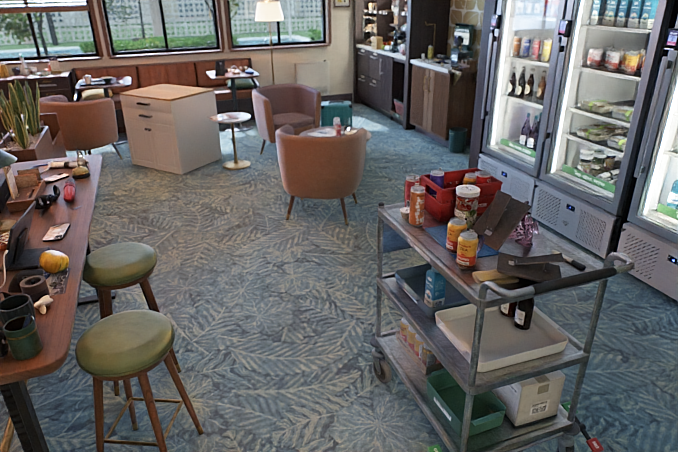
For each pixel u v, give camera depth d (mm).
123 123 6898
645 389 2480
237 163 5598
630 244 3301
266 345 2833
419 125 6507
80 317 3104
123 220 4374
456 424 1931
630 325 2936
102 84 6144
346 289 3333
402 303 2157
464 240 1689
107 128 5546
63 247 1981
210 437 2265
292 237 4026
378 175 5271
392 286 2289
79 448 2224
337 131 4916
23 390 1534
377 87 7559
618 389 2484
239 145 6336
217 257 3753
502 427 1977
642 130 3168
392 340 2466
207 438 2260
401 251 3786
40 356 1399
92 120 5345
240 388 2536
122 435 2284
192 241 3994
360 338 2873
